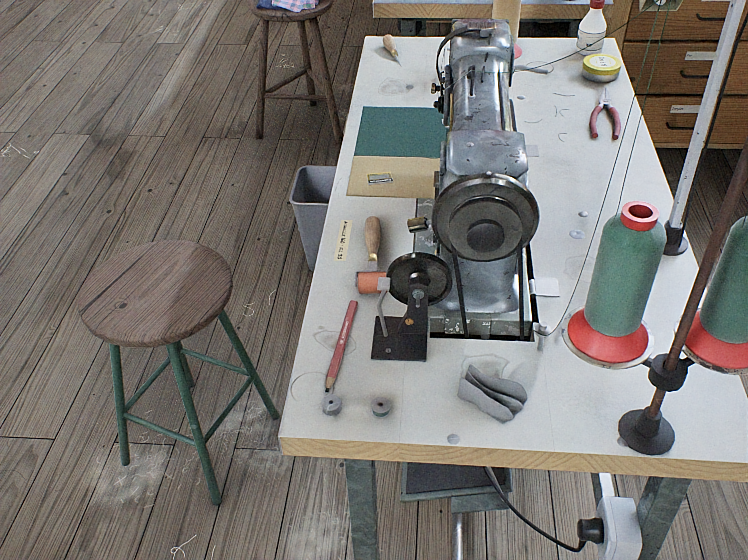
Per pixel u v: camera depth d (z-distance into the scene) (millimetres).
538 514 1741
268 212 2657
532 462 926
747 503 1753
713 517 1728
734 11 955
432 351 1034
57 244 2547
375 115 1528
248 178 2822
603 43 1753
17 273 2438
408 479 1726
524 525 1721
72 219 2652
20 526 1754
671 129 2597
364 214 1276
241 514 1760
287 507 1771
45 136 3087
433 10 1975
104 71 3523
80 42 3770
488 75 1161
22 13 4060
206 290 1541
